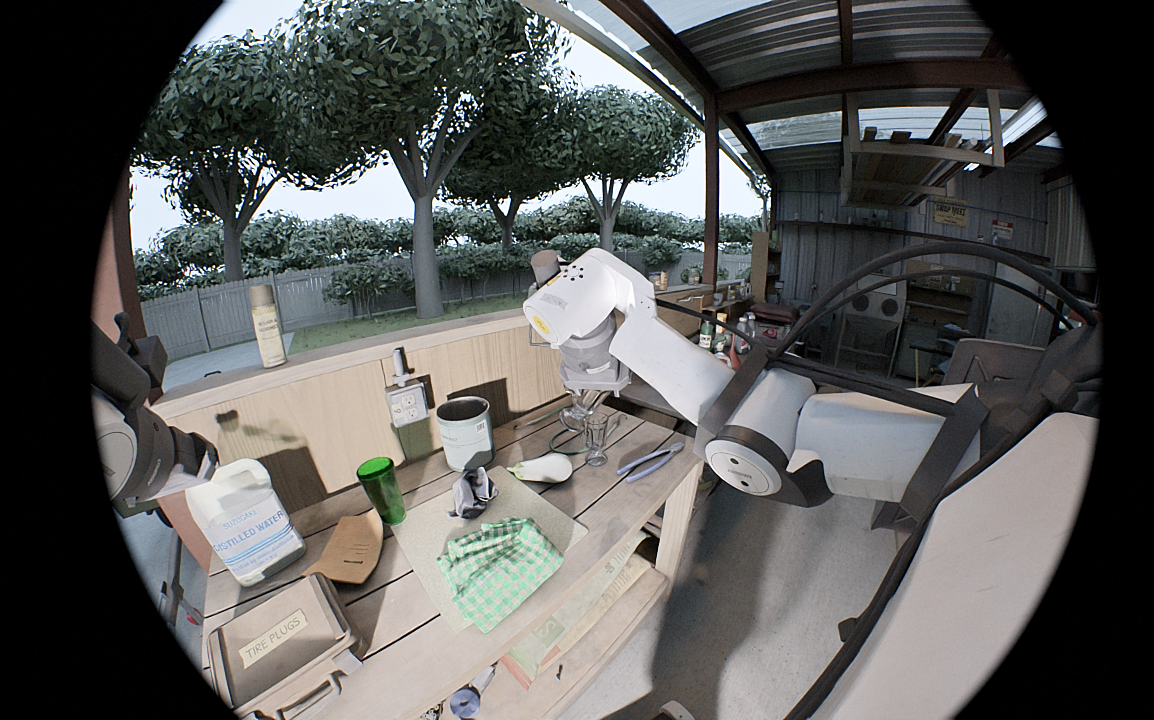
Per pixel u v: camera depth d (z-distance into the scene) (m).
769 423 0.235
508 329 1.040
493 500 0.690
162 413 0.293
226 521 0.295
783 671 0.740
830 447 0.198
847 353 4.294
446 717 0.514
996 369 0.662
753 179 4.517
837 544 1.274
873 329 3.548
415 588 0.436
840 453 0.189
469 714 0.526
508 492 0.722
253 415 0.474
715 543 1.439
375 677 0.263
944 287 2.977
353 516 0.565
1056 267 1.492
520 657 0.630
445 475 0.773
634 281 0.344
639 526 0.651
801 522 1.483
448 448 0.771
